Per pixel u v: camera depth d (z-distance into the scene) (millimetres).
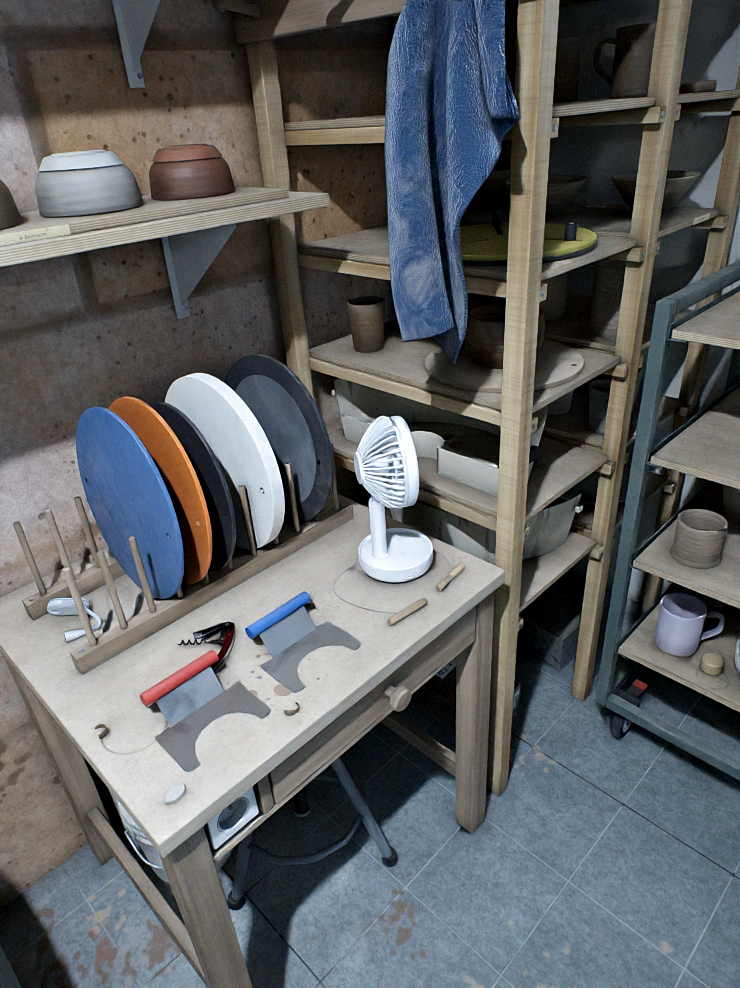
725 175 1283
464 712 1199
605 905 1220
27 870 1300
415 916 1224
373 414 1462
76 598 876
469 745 1230
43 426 1051
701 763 1462
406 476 933
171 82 1023
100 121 970
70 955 1204
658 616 1345
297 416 1067
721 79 1298
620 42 1074
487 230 1165
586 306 1491
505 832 1353
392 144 774
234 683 882
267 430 1143
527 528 1119
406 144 764
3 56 864
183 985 1150
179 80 1030
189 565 1003
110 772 772
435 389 1133
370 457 953
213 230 991
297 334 1290
